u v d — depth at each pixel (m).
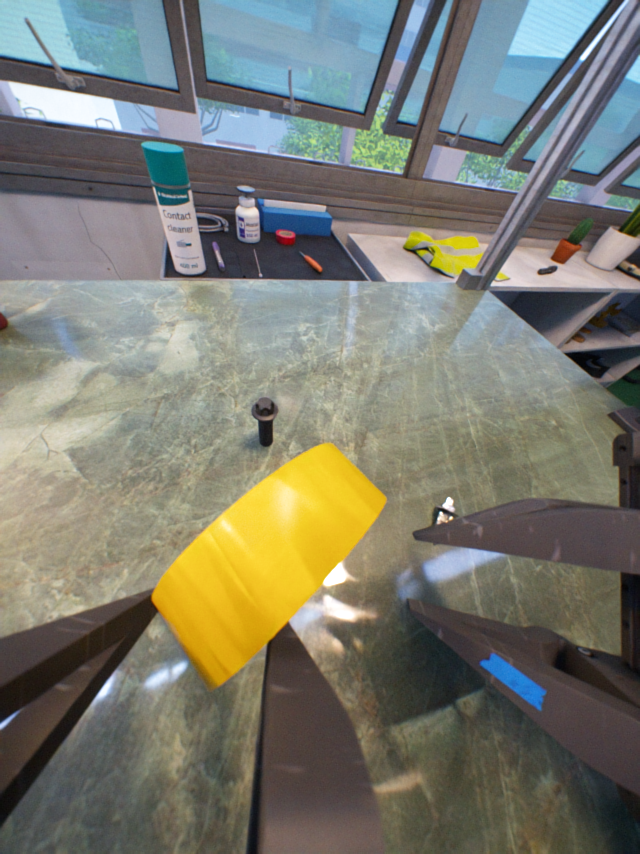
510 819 0.170
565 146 0.459
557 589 0.261
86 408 0.299
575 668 0.111
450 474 0.322
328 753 0.052
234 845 0.149
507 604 0.246
